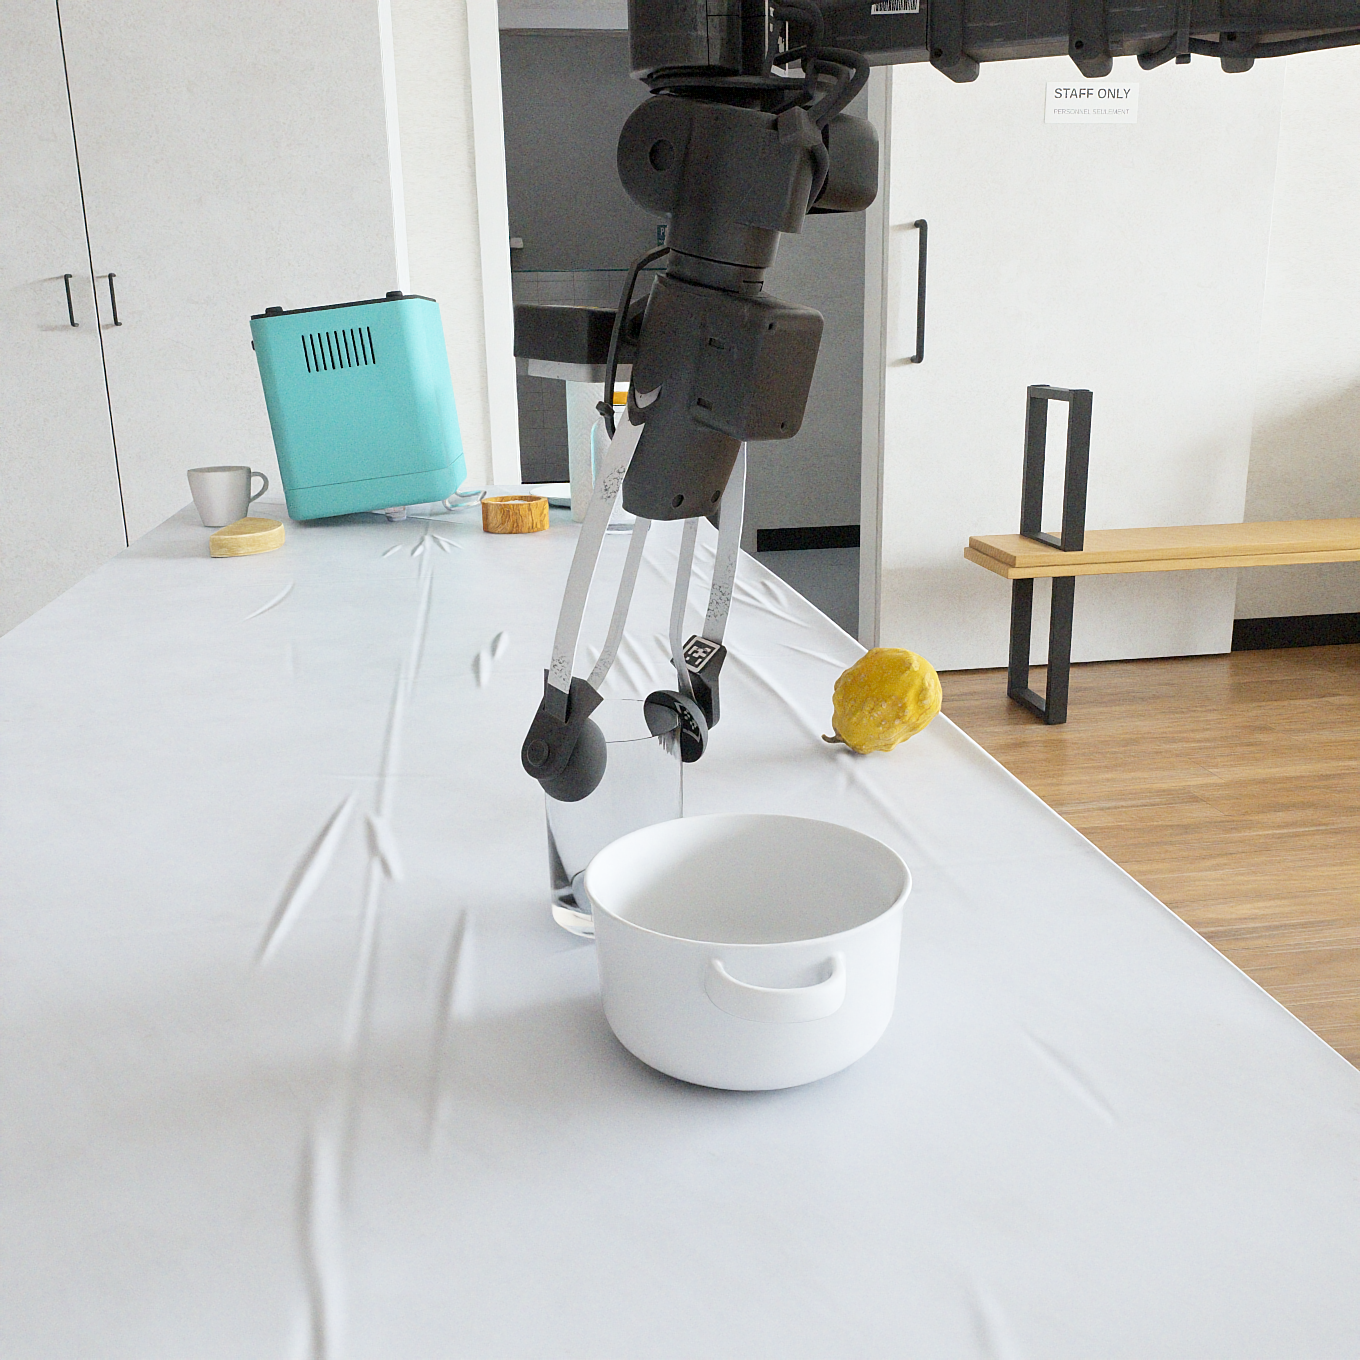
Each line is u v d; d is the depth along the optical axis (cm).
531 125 713.6
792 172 50.8
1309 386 389.6
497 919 65.2
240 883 70.0
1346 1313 39.0
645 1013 49.6
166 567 158.8
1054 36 53.5
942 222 354.3
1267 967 215.4
